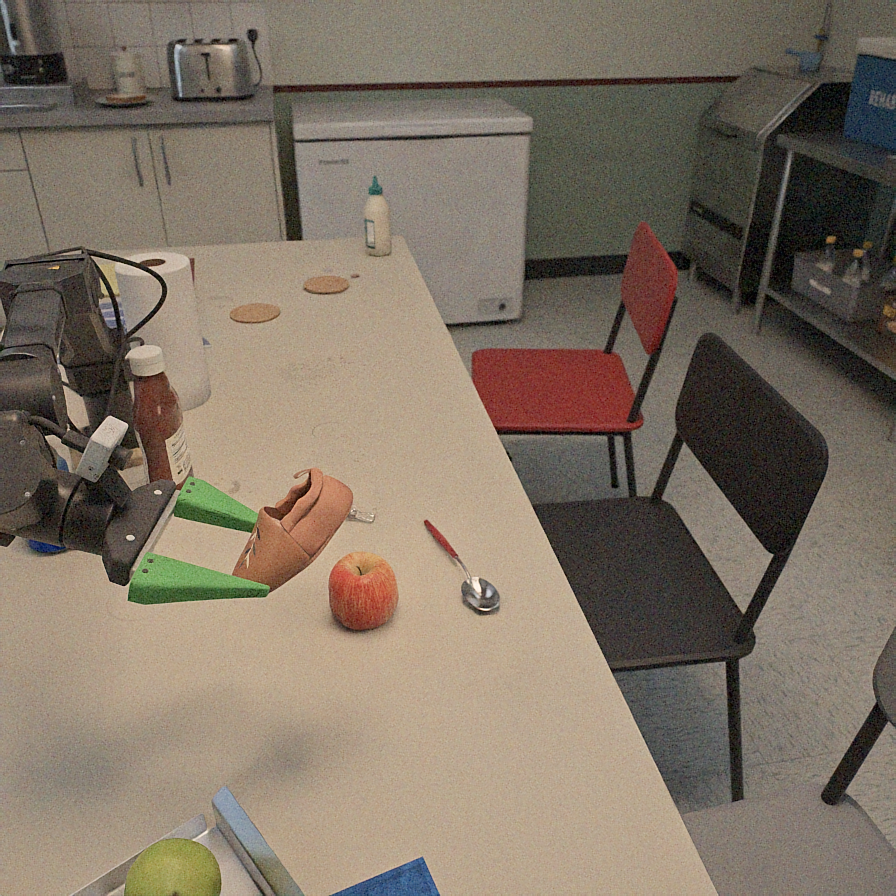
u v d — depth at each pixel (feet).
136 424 3.335
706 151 12.084
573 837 2.207
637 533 4.960
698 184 12.414
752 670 5.981
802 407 9.507
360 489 3.654
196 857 1.917
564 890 2.081
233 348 4.972
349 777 2.367
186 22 10.578
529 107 11.942
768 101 10.962
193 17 10.565
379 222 6.366
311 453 3.918
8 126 9.018
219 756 2.428
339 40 11.037
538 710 2.580
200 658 2.768
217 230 10.123
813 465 3.633
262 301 5.657
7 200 9.508
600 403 6.414
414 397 4.423
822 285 10.129
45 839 2.197
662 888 2.087
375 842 2.193
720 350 4.492
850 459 8.518
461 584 3.100
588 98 12.036
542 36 11.492
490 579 3.125
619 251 13.347
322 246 6.745
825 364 10.523
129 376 3.703
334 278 5.986
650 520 5.076
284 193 11.898
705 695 5.776
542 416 6.229
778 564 3.915
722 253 11.904
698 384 4.708
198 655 2.780
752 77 11.625
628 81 12.022
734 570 6.961
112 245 9.978
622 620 4.306
